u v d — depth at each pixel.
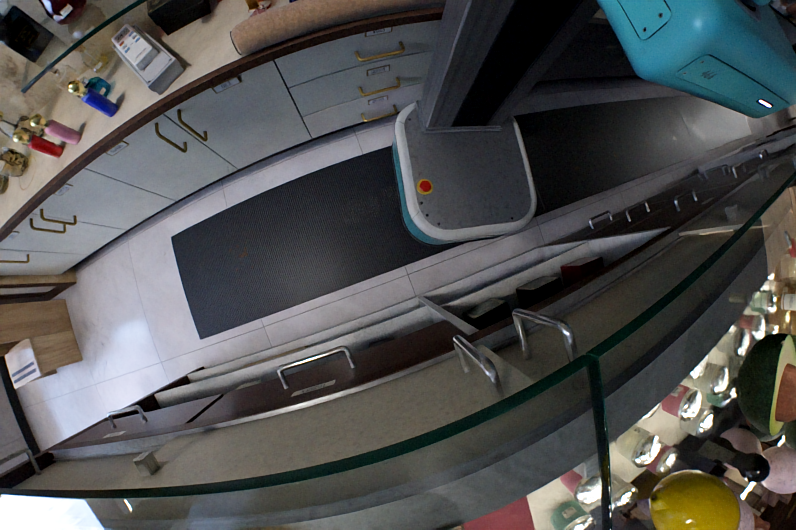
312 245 0.955
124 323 0.871
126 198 0.636
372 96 0.761
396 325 0.676
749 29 0.070
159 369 0.880
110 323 0.862
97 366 0.841
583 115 1.077
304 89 0.614
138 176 0.584
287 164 0.961
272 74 0.512
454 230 0.746
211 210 0.929
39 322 0.659
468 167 0.756
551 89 1.071
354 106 0.783
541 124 1.050
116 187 0.562
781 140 0.548
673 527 0.081
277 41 0.397
